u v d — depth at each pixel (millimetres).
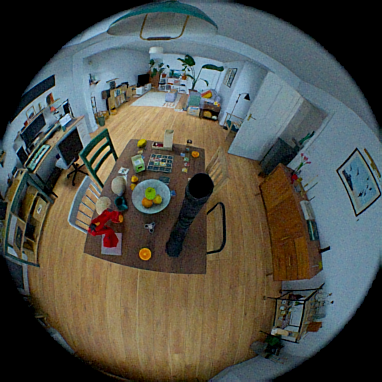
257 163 2718
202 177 528
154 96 3985
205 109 3206
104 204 639
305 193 1333
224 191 2015
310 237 926
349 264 361
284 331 517
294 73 833
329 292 461
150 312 928
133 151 1071
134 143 1132
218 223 894
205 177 524
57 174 1338
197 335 838
